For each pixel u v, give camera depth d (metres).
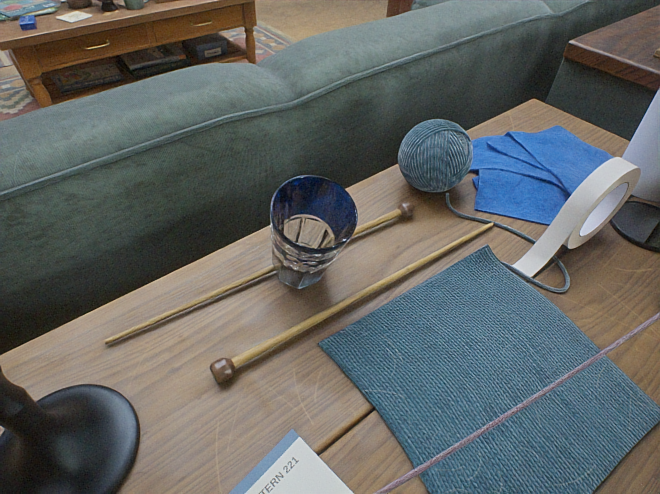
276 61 0.529
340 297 0.381
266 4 3.314
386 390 0.317
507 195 0.480
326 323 0.361
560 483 0.275
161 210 0.453
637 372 0.337
